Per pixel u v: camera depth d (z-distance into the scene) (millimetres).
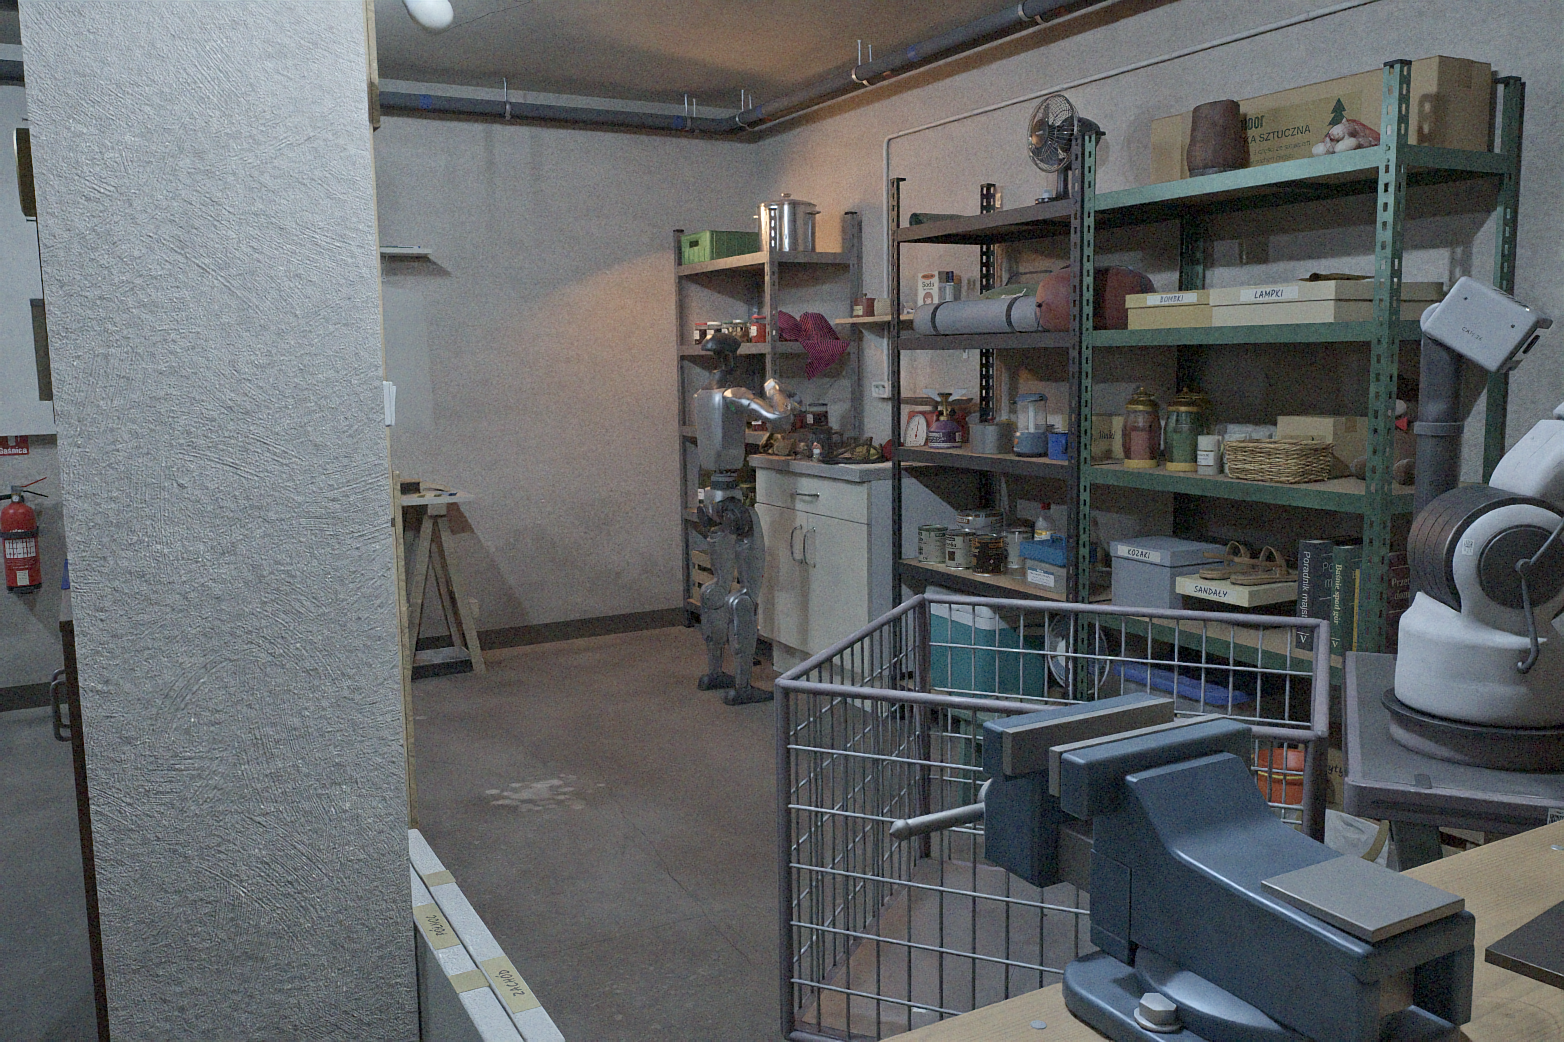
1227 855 623
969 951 1512
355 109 1607
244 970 1652
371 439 1659
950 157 4472
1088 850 707
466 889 2960
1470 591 1111
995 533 4143
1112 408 3852
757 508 4875
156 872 1588
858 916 2784
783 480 4672
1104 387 3876
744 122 5258
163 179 1511
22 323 4421
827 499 4398
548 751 3992
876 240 4928
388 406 1818
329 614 1656
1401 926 546
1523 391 2740
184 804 1595
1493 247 2775
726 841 3227
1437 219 2884
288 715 1645
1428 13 2867
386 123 4976
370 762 1702
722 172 5688
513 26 4208
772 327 4858
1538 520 1093
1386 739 1197
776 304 4856
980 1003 1391
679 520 5765
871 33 4377
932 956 1501
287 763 1650
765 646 5386
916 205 4675
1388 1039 587
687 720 4307
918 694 1241
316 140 1589
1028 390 4193
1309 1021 560
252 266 1568
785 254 4854
